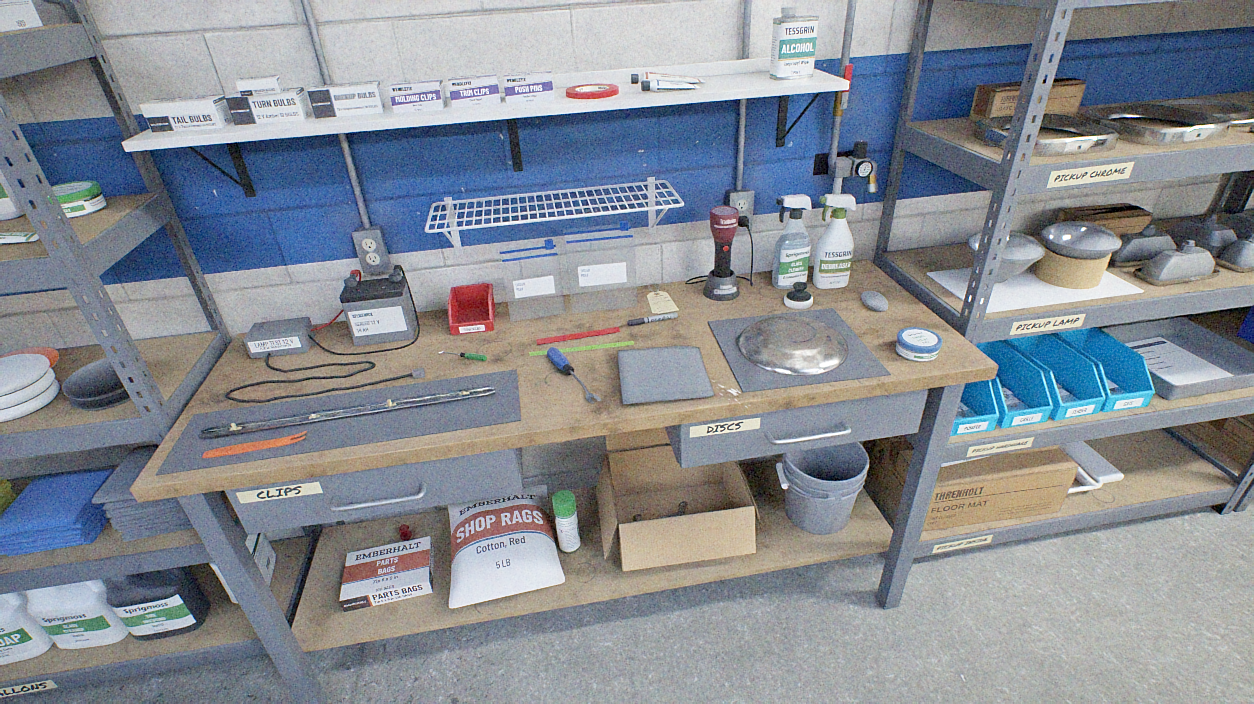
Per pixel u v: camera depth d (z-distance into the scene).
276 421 1.373
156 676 1.862
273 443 1.305
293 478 1.274
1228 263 1.723
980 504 1.993
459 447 1.302
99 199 1.403
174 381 1.505
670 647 1.862
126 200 1.464
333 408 1.409
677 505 2.033
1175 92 1.844
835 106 1.650
